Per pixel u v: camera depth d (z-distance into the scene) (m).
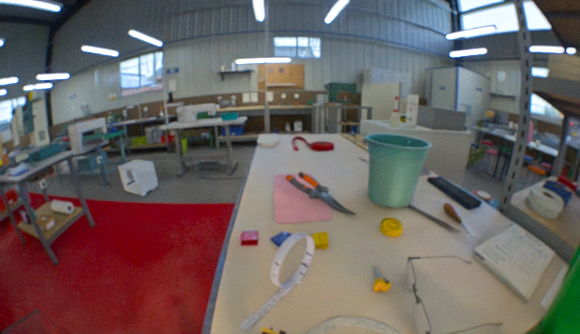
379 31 4.336
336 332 0.178
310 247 0.282
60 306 0.399
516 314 0.109
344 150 0.956
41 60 2.434
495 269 0.199
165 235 1.381
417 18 4.254
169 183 2.376
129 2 3.134
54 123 3.617
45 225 0.709
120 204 1.740
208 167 2.998
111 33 3.267
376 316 0.193
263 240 0.350
